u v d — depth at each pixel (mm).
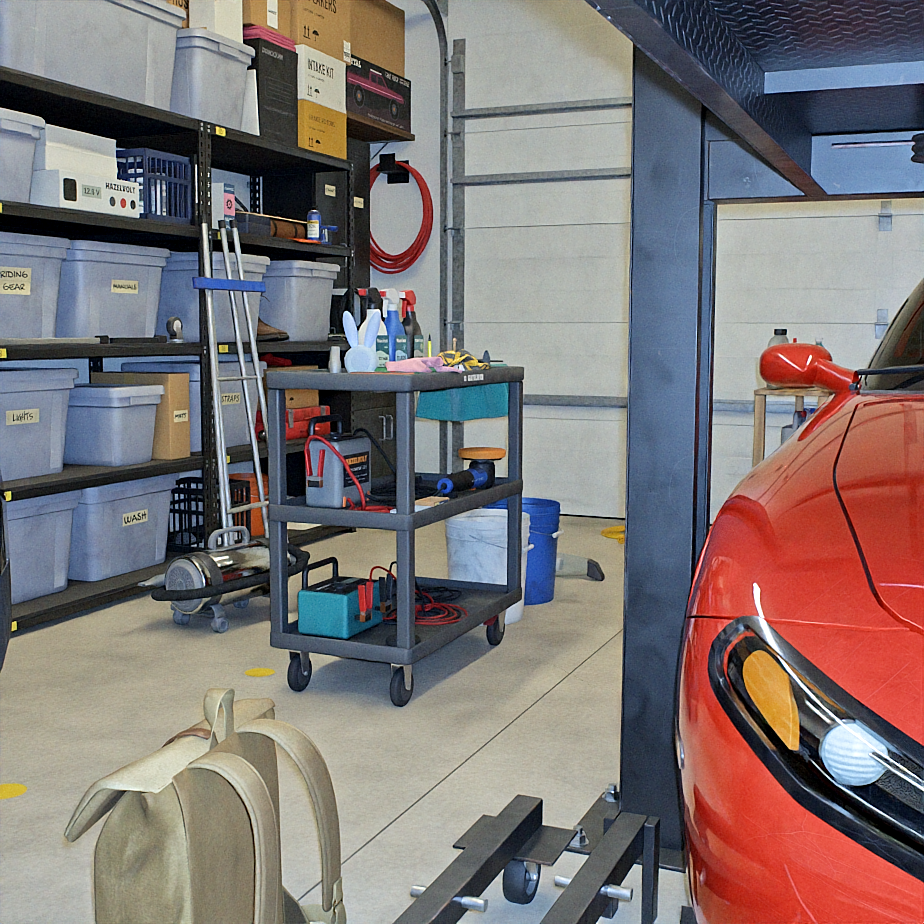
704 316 2251
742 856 1311
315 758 1789
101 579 4345
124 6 4158
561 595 4444
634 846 1880
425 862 2185
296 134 5256
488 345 6463
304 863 2177
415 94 6556
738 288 5885
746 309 5878
